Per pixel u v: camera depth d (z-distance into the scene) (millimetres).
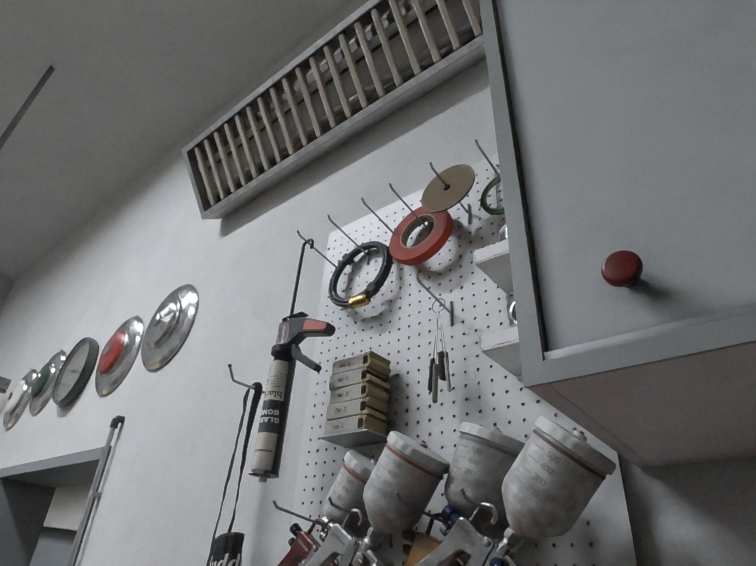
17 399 2506
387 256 1083
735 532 542
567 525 545
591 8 564
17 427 2418
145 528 1293
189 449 1329
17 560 2185
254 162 1677
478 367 841
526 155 524
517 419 753
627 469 645
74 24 2433
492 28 659
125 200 3065
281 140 1675
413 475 678
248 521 1056
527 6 647
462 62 1255
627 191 426
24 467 2072
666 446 534
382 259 1085
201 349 1540
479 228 988
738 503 553
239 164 1706
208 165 1850
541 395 411
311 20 2211
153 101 2693
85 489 4389
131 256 2449
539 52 588
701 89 423
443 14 1236
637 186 422
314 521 833
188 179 2421
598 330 386
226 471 1183
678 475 604
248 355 1353
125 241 2642
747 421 449
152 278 2110
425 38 1273
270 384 963
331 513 774
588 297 405
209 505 1165
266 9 2210
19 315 3618
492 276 821
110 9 2341
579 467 540
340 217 1374
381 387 917
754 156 368
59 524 4139
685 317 349
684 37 460
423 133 1304
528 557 652
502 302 871
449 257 1004
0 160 3271
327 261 1276
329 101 1474
